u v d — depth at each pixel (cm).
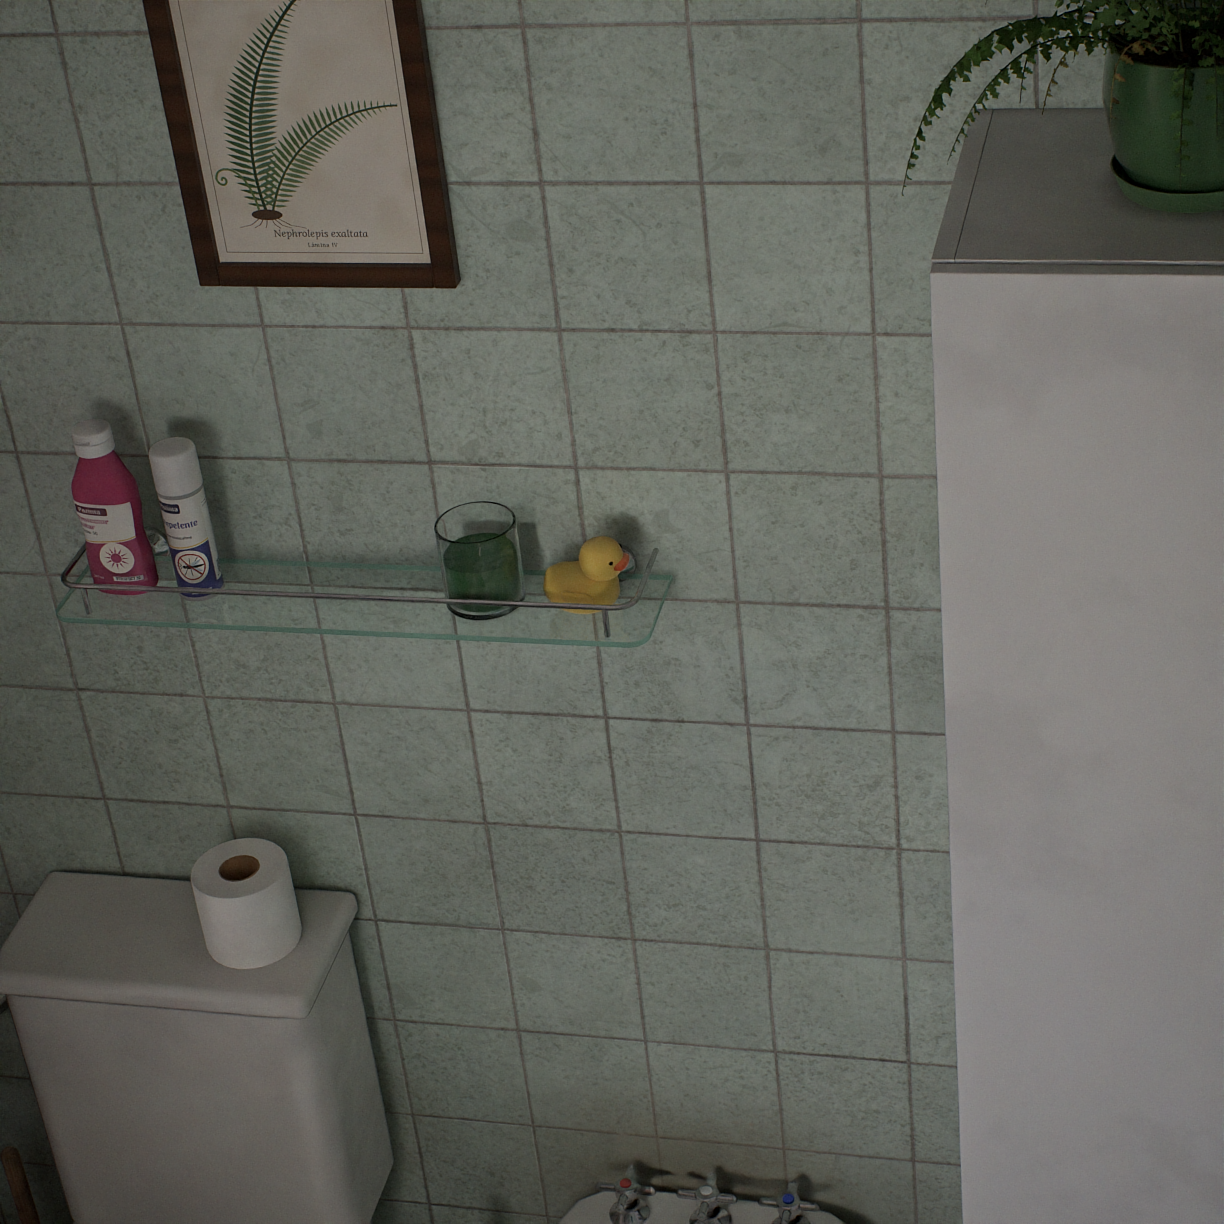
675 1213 298.4
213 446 260.5
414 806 280.7
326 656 272.1
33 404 262.8
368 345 249.8
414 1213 316.9
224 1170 291.3
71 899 291.7
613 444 249.6
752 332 239.5
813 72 224.2
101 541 258.7
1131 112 197.3
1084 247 197.3
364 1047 294.0
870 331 236.7
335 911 285.1
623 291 240.2
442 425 252.9
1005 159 212.8
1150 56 199.5
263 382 254.9
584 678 265.9
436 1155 310.3
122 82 240.1
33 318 257.0
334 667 272.6
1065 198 205.2
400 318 247.3
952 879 228.3
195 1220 297.2
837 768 264.8
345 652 271.2
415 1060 302.2
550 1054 296.7
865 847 269.7
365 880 288.3
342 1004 286.1
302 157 239.2
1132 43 202.5
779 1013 285.1
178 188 245.0
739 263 235.9
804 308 236.9
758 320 238.7
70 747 287.5
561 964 288.6
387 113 234.7
